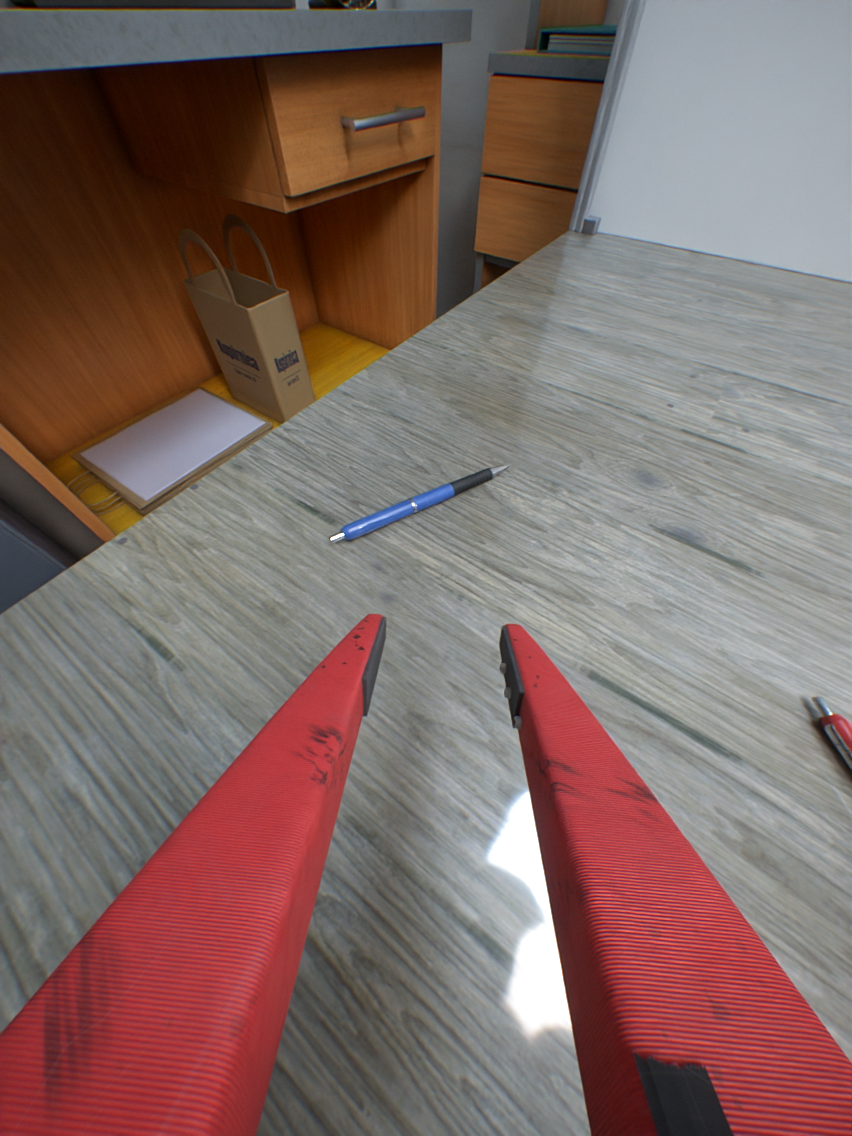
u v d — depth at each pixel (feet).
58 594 0.742
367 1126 0.390
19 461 1.537
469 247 4.028
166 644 0.685
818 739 0.598
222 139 1.871
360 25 1.617
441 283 4.467
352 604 0.731
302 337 3.781
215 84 1.707
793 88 1.374
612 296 1.515
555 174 2.207
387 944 0.466
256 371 2.705
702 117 1.528
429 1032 0.426
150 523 0.845
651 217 1.800
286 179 1.815
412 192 2.616
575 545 0.813
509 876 0.503
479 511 0.867
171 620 0.711
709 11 1.366
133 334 2.779
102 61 1.136
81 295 2.464
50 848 0.518
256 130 1.736
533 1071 0.411
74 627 0.703
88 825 0.533
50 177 2.133
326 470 0.942
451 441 1.006
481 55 3.038
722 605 0.732
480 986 0.446
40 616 0.715
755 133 1.483
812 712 0.621
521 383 1.162
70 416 2.722
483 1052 0.418
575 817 0.186
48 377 2.530
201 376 3.301
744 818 0.540
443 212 3.955
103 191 2.318
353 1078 0.408
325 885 0.497
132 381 2.917
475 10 2.898
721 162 1.576
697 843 0.523
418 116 2.028
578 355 1.257
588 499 0.889
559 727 0.241
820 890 0.496
